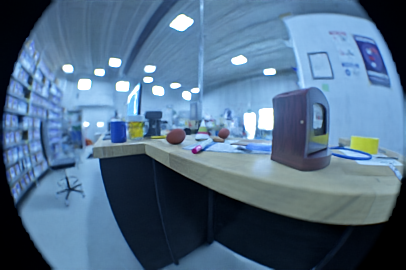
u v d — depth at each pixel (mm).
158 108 9602
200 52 751
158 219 520
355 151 177
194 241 717
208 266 553
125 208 403
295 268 284
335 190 73
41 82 650
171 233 574
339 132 670
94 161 2686
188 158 252
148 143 457
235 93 9419
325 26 494
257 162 215
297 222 377
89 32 2182
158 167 488
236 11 2616
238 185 165
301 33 760
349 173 91
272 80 7147
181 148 366
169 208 571
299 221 371
